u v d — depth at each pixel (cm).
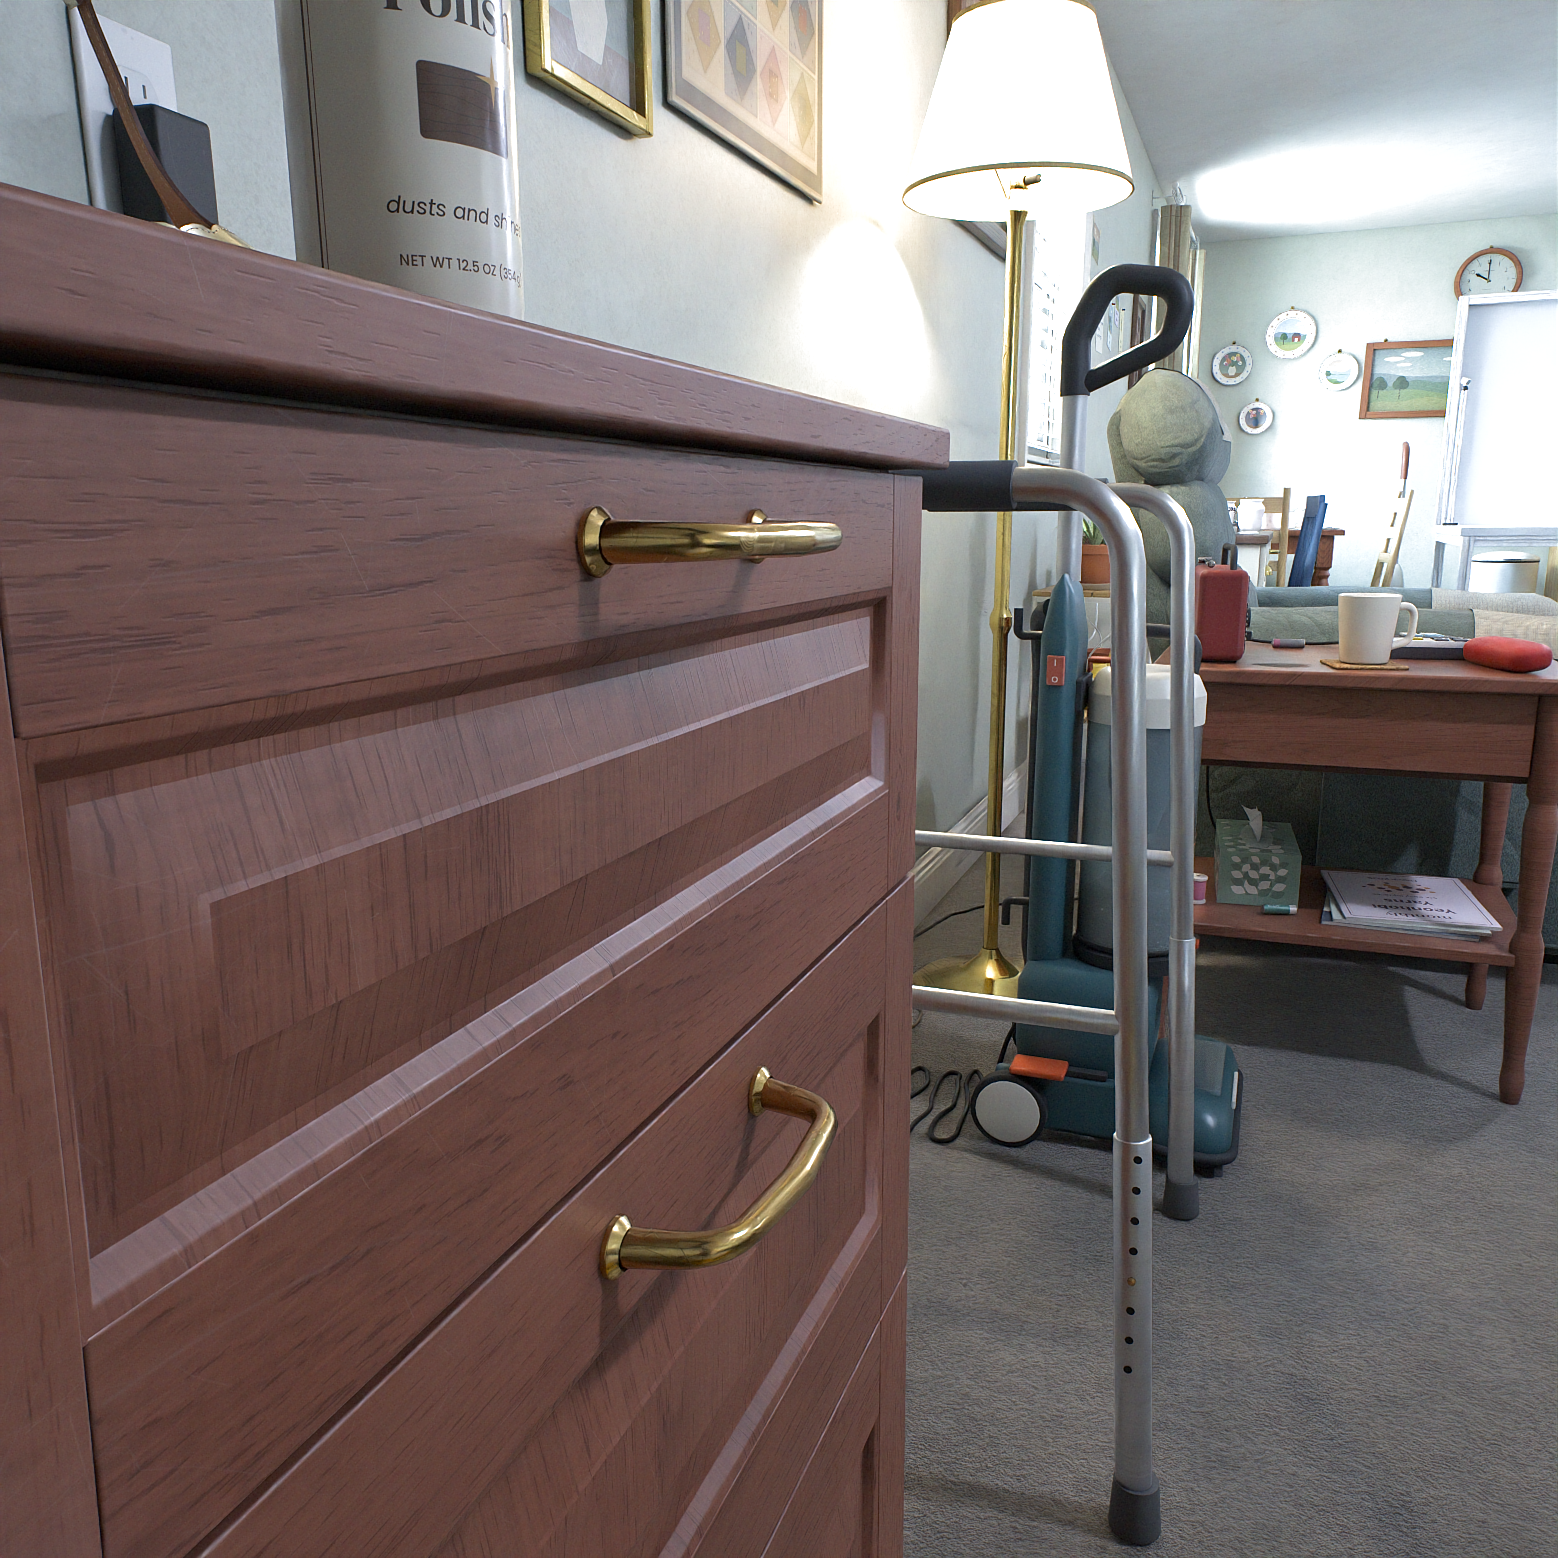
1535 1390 127.6
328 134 37.6
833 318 198.7
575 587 38.3
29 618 21.8
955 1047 207.1
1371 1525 110.6
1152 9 391.3
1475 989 222.6
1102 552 358.9
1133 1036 100.7
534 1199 38.6
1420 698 182.4
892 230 223.5
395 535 30.4
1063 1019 102.6
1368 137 526.1
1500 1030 214.9
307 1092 30.0
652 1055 45.5
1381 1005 225.4
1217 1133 165.9
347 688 29.3
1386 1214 158.6
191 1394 26.5
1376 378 704.2
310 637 28.0
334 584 28.6
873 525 65.4
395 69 37.1
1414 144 537.3
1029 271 329.7
